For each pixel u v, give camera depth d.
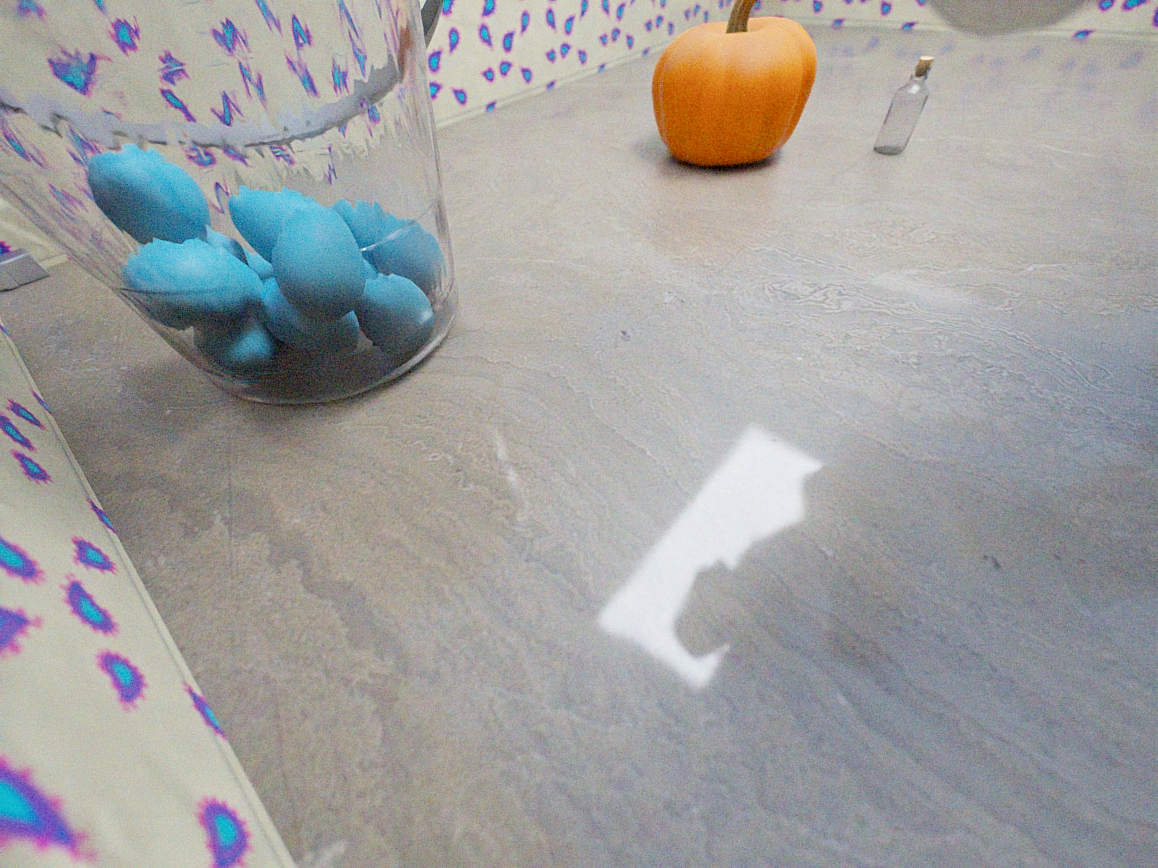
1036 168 0.577
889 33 1.131
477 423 0.343
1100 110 0.699
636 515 0.284
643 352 0.386
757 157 0.610
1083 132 0.646
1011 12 0.110
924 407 0.328
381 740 0.214
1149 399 0.321
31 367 0.423
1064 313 0.388
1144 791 0.187
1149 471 0.284
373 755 0.210
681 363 0.374
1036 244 0.461
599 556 0.268
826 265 0.458
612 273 0.472
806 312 0.410
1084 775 0.191
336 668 0.236
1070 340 0.366
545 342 0.403
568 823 0.190
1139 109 0.692
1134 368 0.342
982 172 0.579
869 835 0.183
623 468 0.308
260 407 0.369
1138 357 0.349
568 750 0.207
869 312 0.404
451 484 0.308
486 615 0.249
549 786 0.199
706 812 0.190
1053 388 0.333
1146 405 0.318
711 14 1.247
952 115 0.722
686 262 0.477
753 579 0.254
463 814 0.194
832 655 0.226
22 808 0.114
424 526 0.288
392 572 0.269
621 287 0.454
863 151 0.646
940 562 0.254
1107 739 0.198
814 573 0.254
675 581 0.255
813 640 0.231
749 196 0.572
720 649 0.231
